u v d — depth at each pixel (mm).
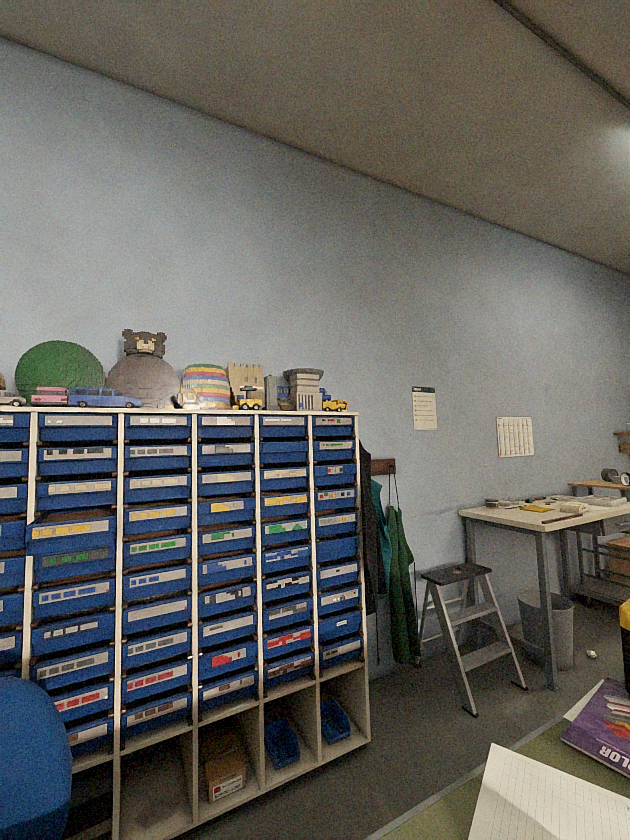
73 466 1223
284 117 1986
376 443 2277
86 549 1200
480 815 570
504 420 2851
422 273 2591
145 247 1753
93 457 1231
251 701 1410
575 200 2759
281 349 2035
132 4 1461
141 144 1787
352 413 1716
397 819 569
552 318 3294
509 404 2908
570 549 3111
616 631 2561
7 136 1540
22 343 1501
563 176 2501
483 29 1588
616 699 804
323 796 1427
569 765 653
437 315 2623
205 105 1902
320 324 2166
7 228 1512
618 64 1756
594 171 2462
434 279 2642
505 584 2702
